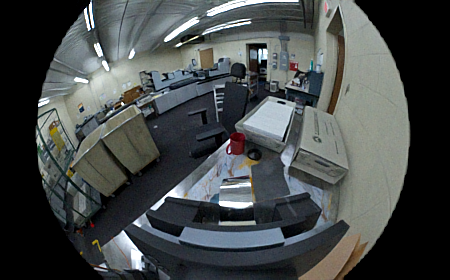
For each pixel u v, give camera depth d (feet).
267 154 1.858
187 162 5.164
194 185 1.492
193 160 5.251
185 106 11.312
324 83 3.929
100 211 2.117
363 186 0.422
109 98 12.901
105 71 9.814
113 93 13.313
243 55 14.248
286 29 7.842
